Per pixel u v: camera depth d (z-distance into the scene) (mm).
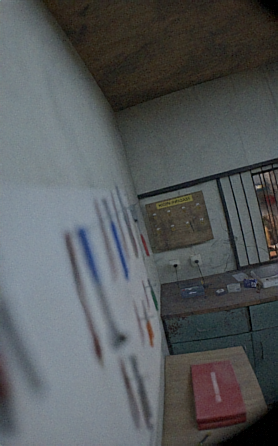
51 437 246
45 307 320
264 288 1453
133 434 496
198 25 1102
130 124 2058
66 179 561
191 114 1910
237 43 1331
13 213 306
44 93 564
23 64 486
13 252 286
